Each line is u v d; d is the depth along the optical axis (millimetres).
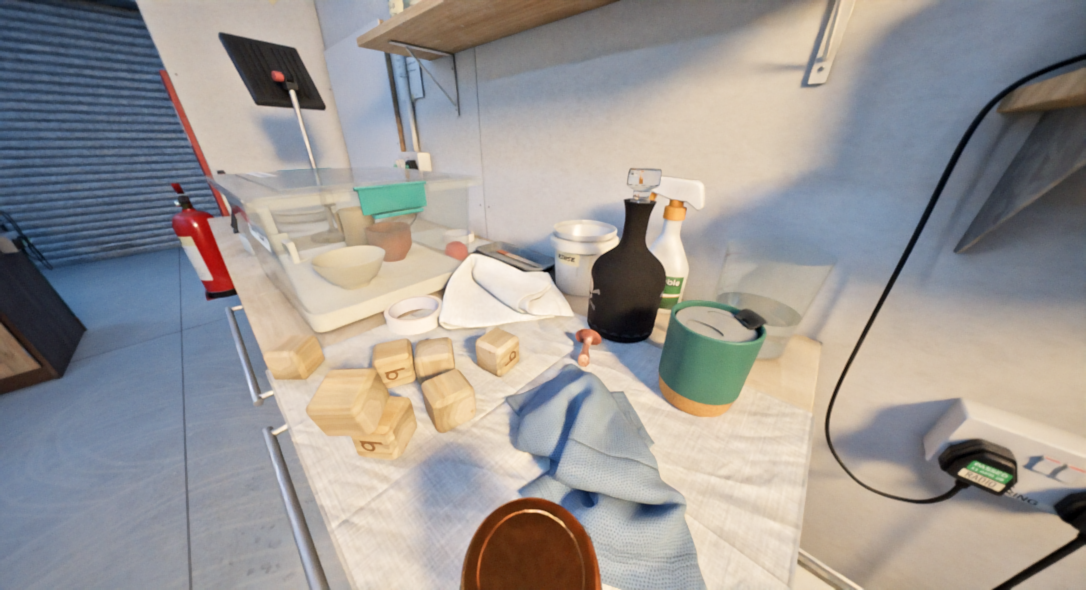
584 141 625
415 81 934
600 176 626
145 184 3144
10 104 2496
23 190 2659
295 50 830
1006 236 325
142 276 2700
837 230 414
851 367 452
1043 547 379
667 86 493
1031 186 262
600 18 528
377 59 1010
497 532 145
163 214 3302
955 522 428
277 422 1290
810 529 571
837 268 426
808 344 457
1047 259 313
